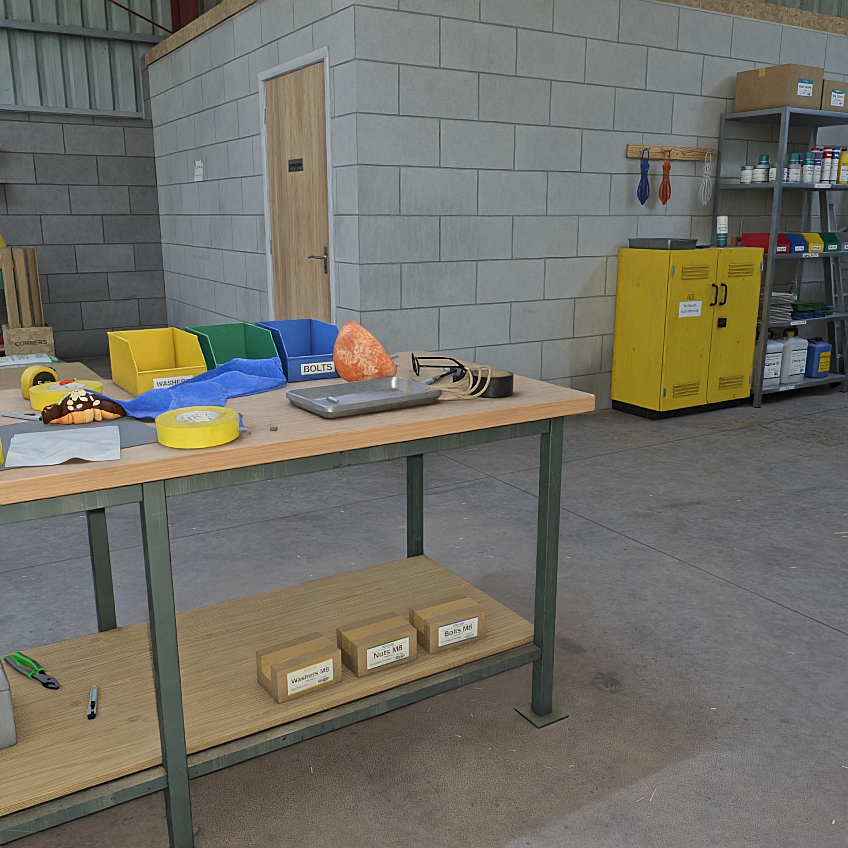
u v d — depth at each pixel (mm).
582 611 2726
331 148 4481
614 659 2432
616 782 1905
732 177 5727
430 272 4626
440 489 3934
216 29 5751
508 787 1889
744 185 5458
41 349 5635
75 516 3579
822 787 1889
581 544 3279
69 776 1590
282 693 1825
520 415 1832
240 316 6088
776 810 1816
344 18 4182
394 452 1745
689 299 5099
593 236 5187
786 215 6108
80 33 7170
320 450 1591
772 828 1763
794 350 5741
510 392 1922
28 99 7156
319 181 4673
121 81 7505
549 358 5206
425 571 2504
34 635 2568
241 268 5939
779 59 5728
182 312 7387
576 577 2981
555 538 2036
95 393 1688
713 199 5675
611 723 2126
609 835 1743
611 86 5017
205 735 1716
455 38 4407
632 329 5295
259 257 5609
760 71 5318
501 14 4522
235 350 2230
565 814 1804
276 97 5032
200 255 6723
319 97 4538
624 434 4920
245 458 1514
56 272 7279
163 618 1548
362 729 2101
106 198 7365
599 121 5024
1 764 1625
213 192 6248
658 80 5200
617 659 2432
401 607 2275
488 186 4707
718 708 2191
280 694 1822
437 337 4739
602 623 2646
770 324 5485
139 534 3378
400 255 4505
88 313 7485
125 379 1969
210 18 5767
